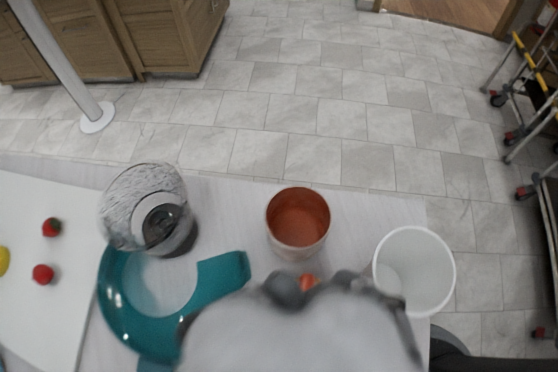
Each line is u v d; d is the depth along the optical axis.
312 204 0.381
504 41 2.107
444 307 1.157
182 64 1.702
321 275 0.375
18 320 0.323
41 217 0.405
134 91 1.826
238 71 1.869
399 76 1.833
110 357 0.322
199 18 1.596
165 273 0.379
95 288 0.358
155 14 1.364
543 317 1.070
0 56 1.576
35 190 0.429
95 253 0.378
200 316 0.089
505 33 2.027
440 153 1.540
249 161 1.537
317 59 1.911
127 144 1.616
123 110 1.748
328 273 0.376
